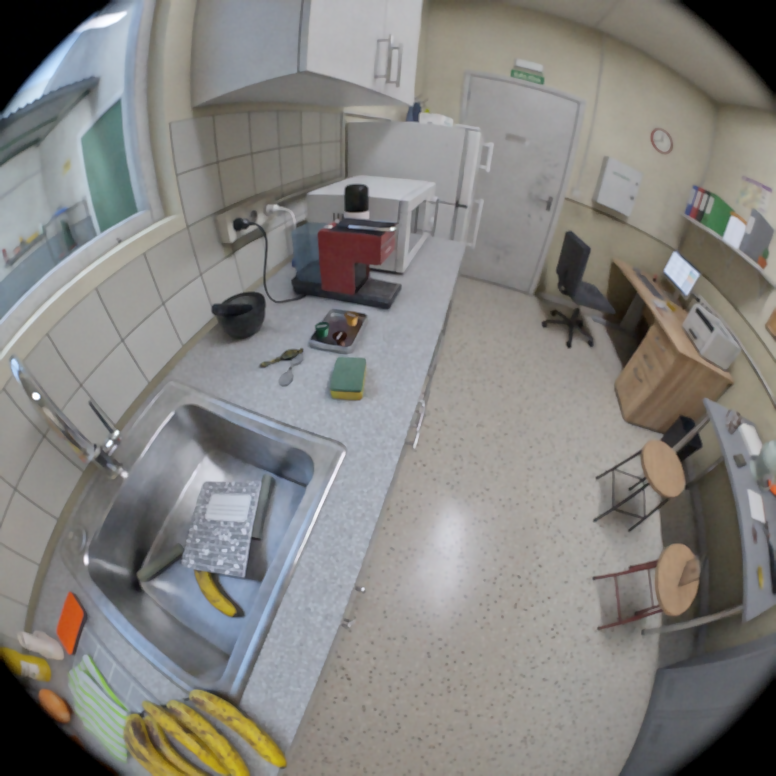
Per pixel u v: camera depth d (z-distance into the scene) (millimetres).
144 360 524
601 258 2262
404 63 580
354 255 706
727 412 879
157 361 566
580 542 1189
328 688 728
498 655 844
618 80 937
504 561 1151
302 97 554
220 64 263
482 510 1329
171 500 534
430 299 865
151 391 567
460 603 1023
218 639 364
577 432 1668
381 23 351
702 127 753
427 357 687
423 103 1651
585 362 2153
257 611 310
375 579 1089
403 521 1281
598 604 947
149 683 164
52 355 275
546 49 1005
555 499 1363
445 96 1655
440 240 1239
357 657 843
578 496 1369
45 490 256
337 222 688
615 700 527
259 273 872
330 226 694
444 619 974
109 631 198
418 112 1416
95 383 394
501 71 1329
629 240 2002
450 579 1099
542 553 1167
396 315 795
